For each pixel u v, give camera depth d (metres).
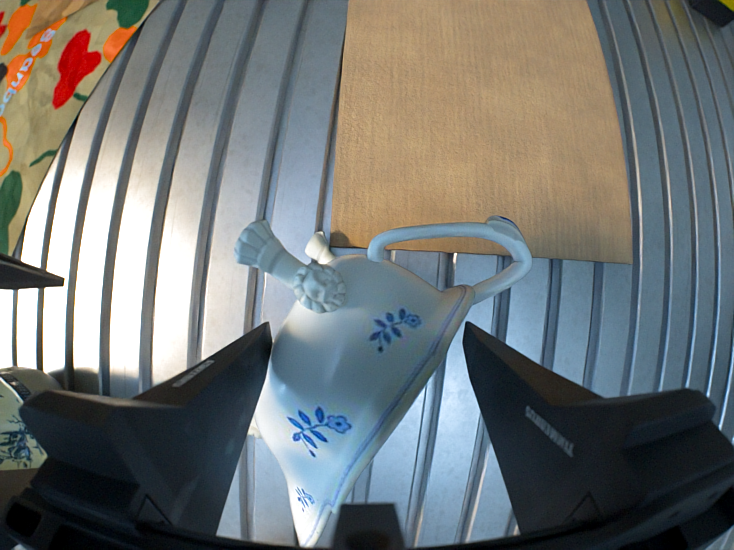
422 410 0.193
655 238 0.204
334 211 0.193
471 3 0.205
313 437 0.115
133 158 0.205
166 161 0.198
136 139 0.204
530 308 0.198
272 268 0.110
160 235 0.205
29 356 0.185
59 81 0.196
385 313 0.116
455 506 0.190
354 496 0.200
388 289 0.122
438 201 0.195
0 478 0.060
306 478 0.129
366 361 0.110
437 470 0.191
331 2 0.206
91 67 0.197
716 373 0.201
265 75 0.201
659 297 0.202
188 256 0.193
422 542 0.188
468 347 0.119
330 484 0.120
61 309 0.188
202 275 0.205
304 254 0.196
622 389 0.204
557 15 0.208
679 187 0.207
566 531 0.050
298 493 0.141
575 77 0.204
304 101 0.201
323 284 0.110
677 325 0.201
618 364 0.198
